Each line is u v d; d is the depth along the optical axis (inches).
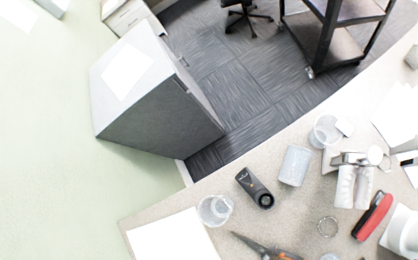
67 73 27.75
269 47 61.09
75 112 26.01
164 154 48.92
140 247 18.89
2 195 8.80
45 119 18.95
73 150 21.93
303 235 14.50
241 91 60.10
